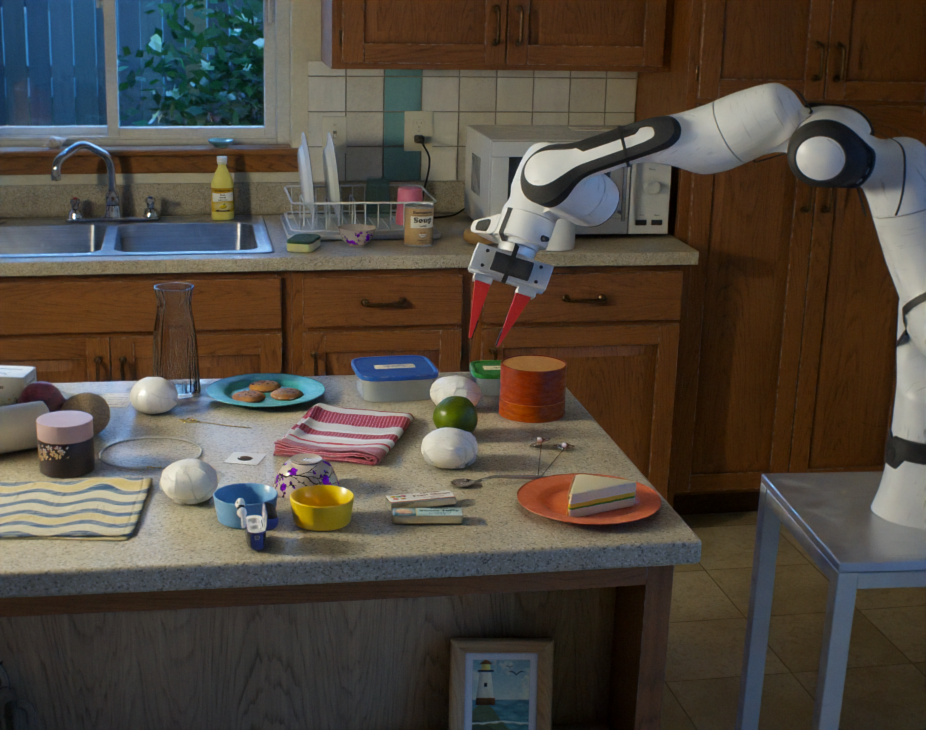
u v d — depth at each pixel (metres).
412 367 2.598
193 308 3.749
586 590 2.232
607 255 3.865
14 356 3.706
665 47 4.048
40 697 2.131
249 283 3.755
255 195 4.274
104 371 3.757
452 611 2.203
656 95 4.213
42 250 4.088
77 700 2.143
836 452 4.349
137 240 4.127
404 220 3.968
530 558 1.949
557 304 3.913
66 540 1.937
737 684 3.399
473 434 2.400
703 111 2.200
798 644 3.603
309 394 2.552
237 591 1.917
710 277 4.117
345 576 1.911
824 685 2.166
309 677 2.196
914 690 3.379
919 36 4.005
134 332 3.762
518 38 3.963
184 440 2.336
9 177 4.157
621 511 2.073
